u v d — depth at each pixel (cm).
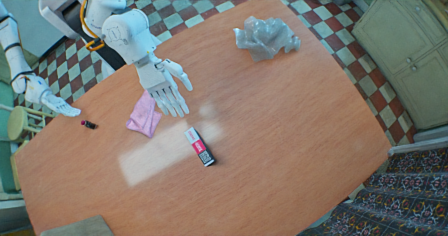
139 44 36.8
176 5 175.0
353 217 44.1
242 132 63.9
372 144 60.5
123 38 34.1
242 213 57.3
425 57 96.0
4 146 125.3
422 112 118.5
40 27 131.7
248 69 69.5
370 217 38.2
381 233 30.6
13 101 160.3
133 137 64.9
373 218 36.9
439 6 68.2
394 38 115.3
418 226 23.5
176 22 168.9
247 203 58.0
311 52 70.5
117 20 31.8
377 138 60.9
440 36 76.2
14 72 48.3
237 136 63.6
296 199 57.5
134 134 65.2
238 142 63.1
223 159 61.9
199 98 67.5
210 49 72.3
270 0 78.1
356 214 44.1
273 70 69.0
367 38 142.6
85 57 166.1
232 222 56.6
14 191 115.5
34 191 59.9
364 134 61.6
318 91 66.4
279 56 70.4
